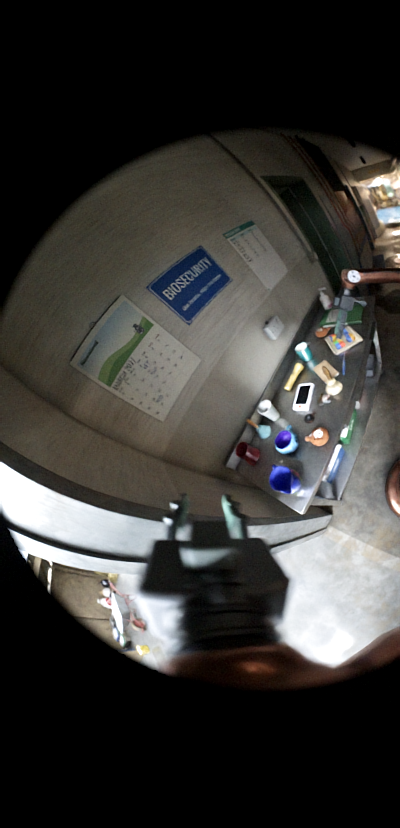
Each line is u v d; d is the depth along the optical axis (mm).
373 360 1424
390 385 1431
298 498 617
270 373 967
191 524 93
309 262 1048
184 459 687
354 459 1170
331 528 1145
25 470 87
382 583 664
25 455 101
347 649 386
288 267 906
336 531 1109
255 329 834
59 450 195
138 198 238
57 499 122
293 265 934
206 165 300
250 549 99
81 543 139
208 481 700
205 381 703
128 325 433
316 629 633
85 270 256
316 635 590
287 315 981
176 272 495
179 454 668
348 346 827
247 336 809
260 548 101
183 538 305
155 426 580
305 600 861
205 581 58
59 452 191
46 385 262
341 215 1370
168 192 299
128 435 506
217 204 471
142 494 311
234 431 860
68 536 123
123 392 470
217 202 466
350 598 710
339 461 1192
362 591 703
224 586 60
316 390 835
